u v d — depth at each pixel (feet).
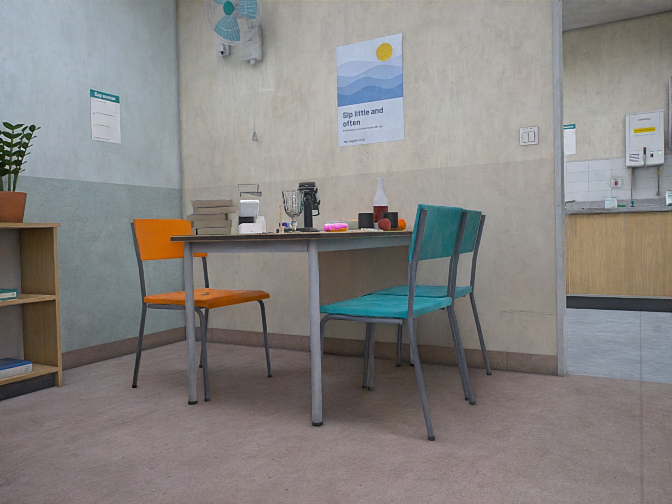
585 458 5.707
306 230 7.348
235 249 7.425
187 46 12.599
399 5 10.073
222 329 12.336
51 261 8.999
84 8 10.616
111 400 8.175
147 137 11.944
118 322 11.229
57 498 5.103
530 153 9.046
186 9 12.579
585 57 17.660
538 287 9.049
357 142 10.569
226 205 7.869
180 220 9.577
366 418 7.106
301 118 11.171
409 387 8.481
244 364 10.271
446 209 7.011
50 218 9.957
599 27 17.439
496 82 9.275
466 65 9.512
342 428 6.761
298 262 11.313
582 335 12.271
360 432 6.610
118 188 11.264
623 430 6.468
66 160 10.247
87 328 10.598
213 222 7.836
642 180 16.980
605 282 15.807
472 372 9.289
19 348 9.388
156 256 8.944
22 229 9.356
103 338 10.912
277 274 11.577
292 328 11.435
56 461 5.960
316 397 6.848
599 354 10.387
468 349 9.635
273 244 7.119
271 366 10.063
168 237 9.255
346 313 6.895
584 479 5.230
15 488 5.331
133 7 11.649
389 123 10.236
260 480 5.376
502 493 4.991
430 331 9.977
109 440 6.546
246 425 6.951
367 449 6.084
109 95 11.091
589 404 7.453
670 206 14.920
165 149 12.395
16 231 9.365
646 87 16.865
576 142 17.866
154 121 12.121
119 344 11.229
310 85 11.044
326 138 10.903
